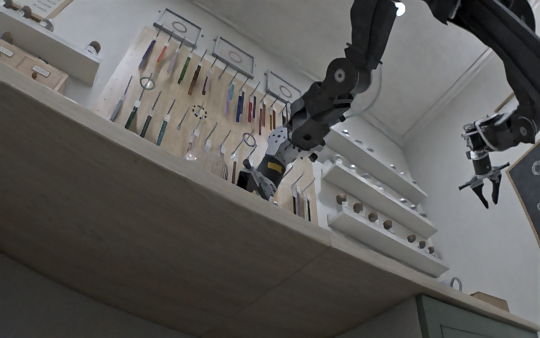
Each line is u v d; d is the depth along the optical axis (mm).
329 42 2096
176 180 429
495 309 811
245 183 658
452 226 1895
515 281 1357
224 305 673
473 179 827
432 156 2264
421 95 2315
